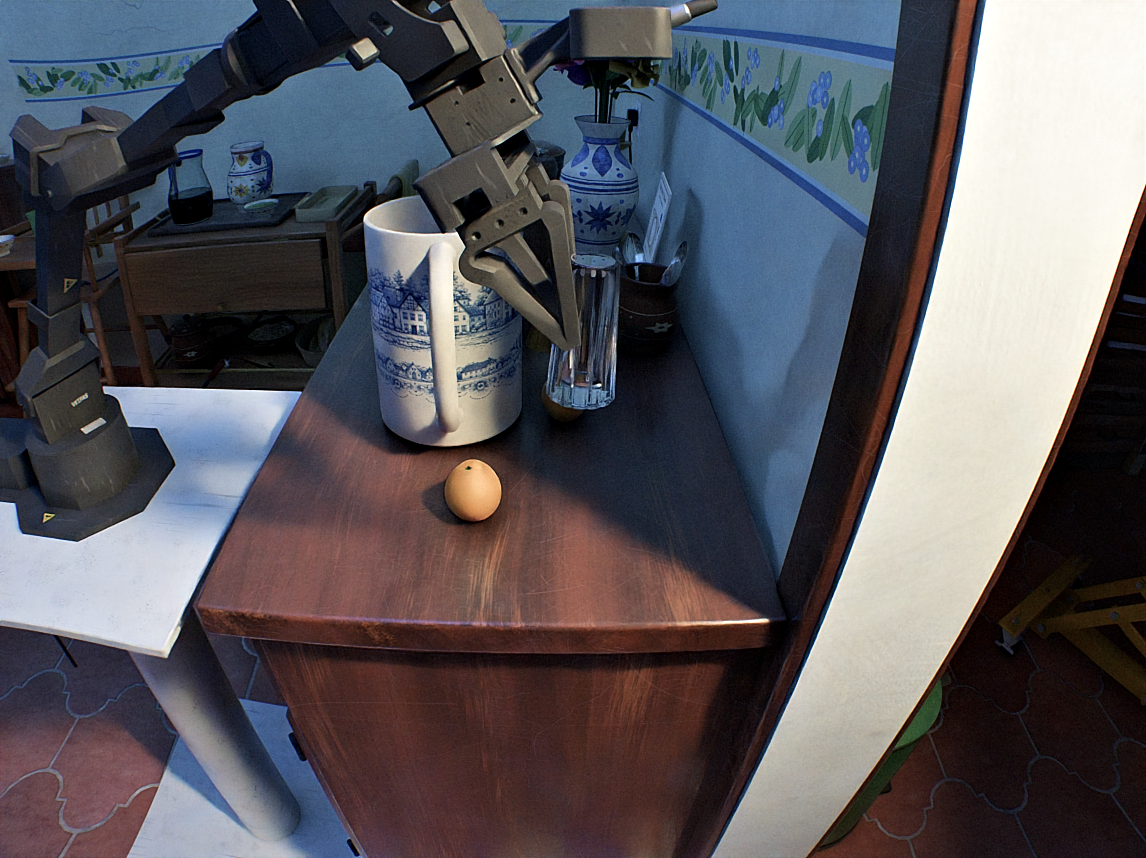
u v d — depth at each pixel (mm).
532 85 304
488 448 691
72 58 1754
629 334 855
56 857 979
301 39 287
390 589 524
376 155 2080
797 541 511
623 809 721
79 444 586
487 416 676
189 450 728
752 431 686
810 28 485
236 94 335
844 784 653
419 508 608
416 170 1976
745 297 710
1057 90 281
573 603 525
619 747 640
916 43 304
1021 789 1205
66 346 556
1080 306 353
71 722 1202
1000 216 322
